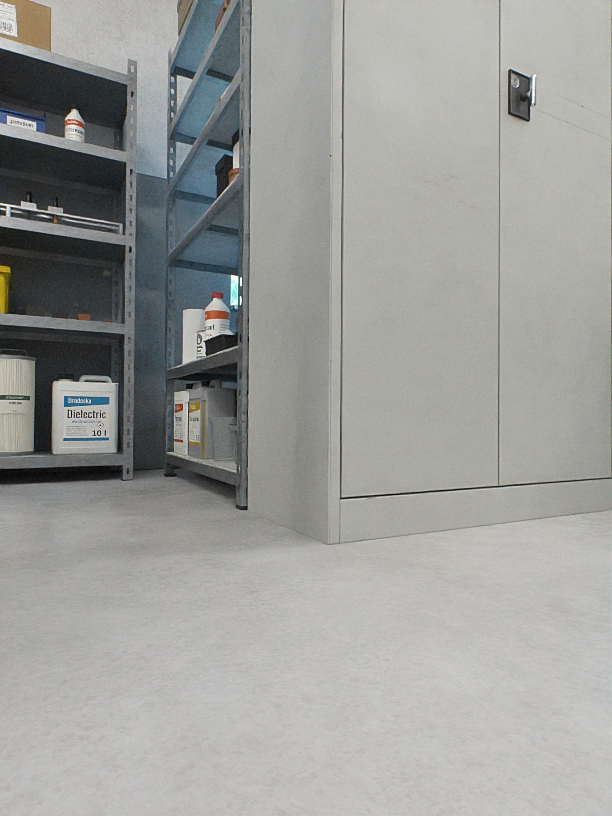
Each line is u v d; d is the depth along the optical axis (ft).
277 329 4.018
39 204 7.285
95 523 3.930
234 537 3.503
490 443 3.979
